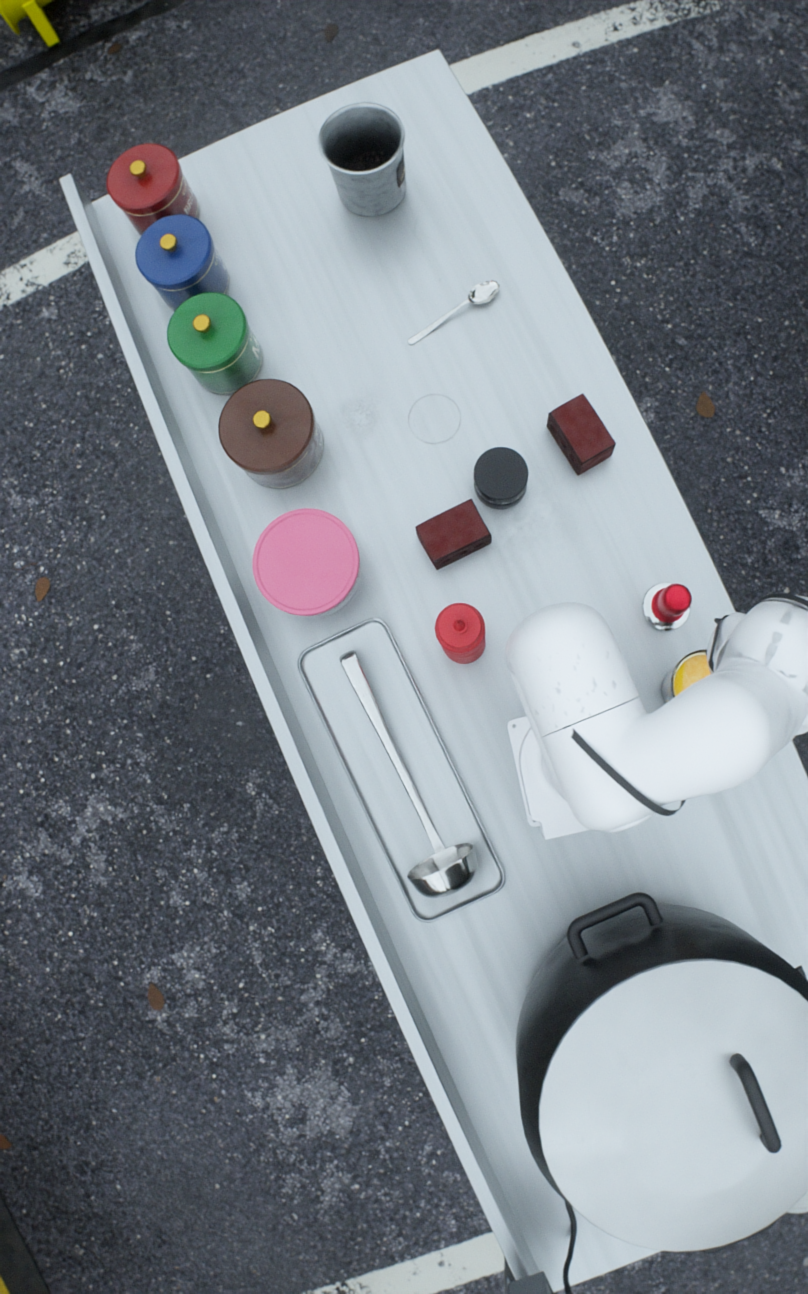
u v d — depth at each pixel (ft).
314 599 3.687
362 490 3.983
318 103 4.150
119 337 3.867
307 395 4.038
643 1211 2.657
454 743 3.869
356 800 3.889
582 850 3.787
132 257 4.175
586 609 2.363
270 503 4.017
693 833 3.749
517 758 3.822
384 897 3.849
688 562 3.831
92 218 4.062
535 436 3.930
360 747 3.894
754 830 3.725
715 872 3.728
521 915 3.791
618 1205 2.674
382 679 3.906
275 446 3.718
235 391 4.050
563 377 3.938
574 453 3.746
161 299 4.142
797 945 3.670
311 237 4.095
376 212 4.033
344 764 3.860
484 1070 3.756
